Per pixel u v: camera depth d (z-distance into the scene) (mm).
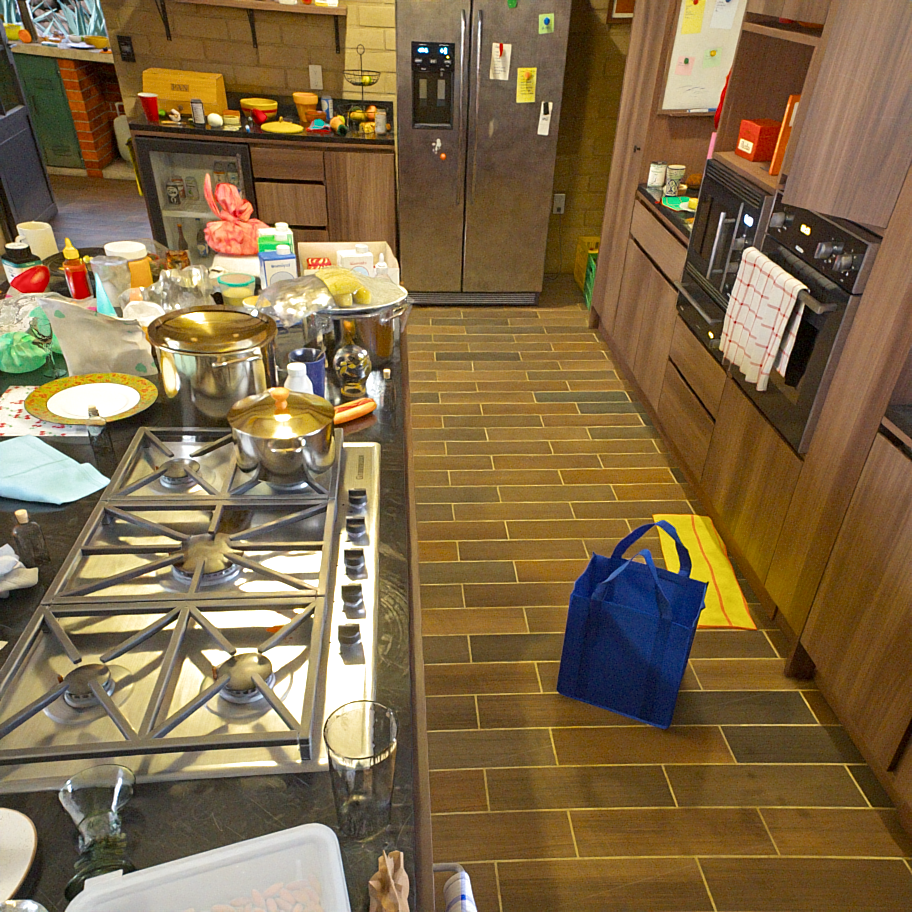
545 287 5651
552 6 4434
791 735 2384
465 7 4405
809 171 2220
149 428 1744
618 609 2238
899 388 2036
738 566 3036
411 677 1263
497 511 3298
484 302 5287
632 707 2386
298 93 5087
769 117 3090
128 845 994
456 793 2165
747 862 2049
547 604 2818
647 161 4004
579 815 2127
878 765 2269
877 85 2037
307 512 1503
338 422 1883
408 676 1227
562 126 5391
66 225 6266
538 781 2206
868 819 2173
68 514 1555
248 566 1369
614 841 2072
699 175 3922
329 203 4943
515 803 2147
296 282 2093
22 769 1077
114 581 1328
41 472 1661
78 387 1961
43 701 1112
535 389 4285
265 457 1542
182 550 1416
